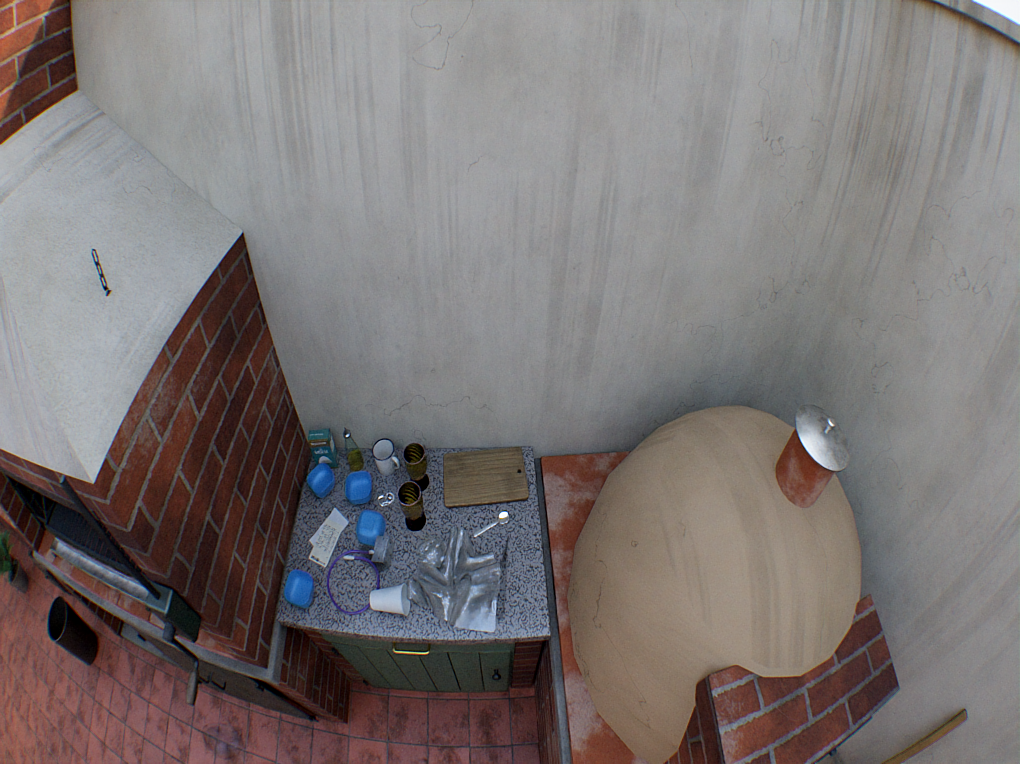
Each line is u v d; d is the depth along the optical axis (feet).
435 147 2.973
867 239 3.271
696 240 3.592
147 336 1.927
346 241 3.333
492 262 3.606
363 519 4.029
